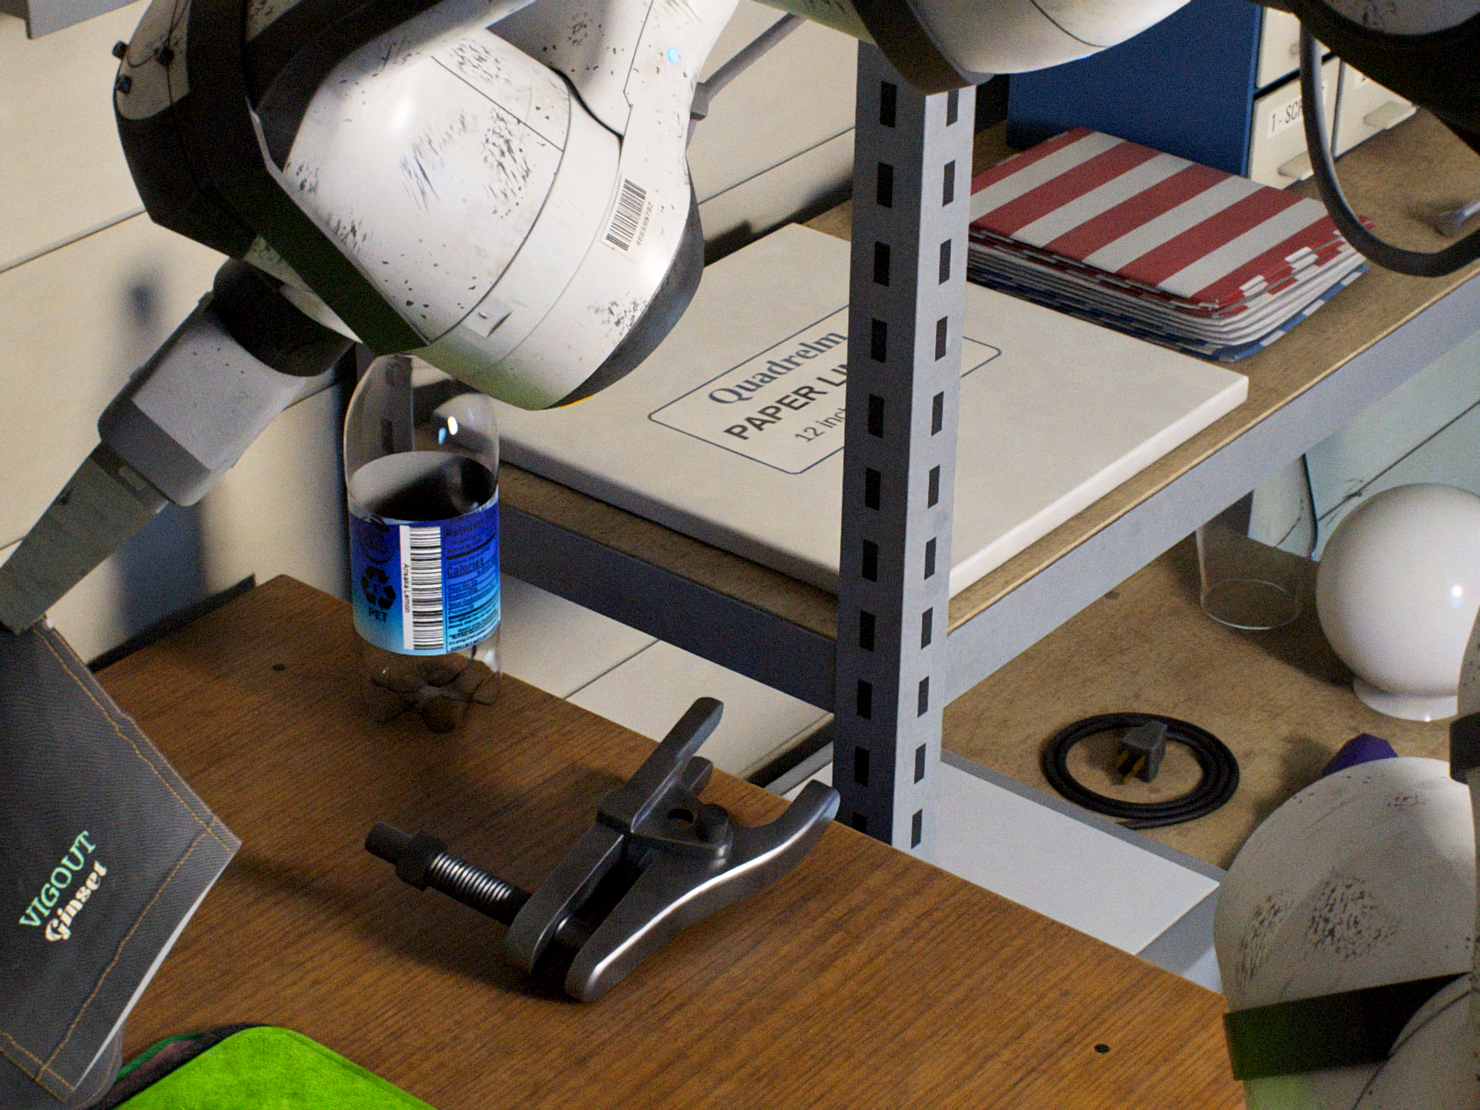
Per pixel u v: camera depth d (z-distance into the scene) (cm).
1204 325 193.6
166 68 99.7
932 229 154.6
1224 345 194.2
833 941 154.3
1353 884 91.4
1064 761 235.4
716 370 188.4
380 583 164.2
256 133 98.0
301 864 158.7
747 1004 150.2
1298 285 198.3
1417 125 224.1
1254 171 210.0
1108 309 197.2
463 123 101.2
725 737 225.3
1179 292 194.0
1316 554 289.9
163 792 134.9
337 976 151.4
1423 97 74.9
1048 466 179.6
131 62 101.5
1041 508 175.7
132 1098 142.6
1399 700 241.7
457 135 101.1
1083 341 192.3
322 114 98.5
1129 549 180.5
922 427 159.5
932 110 151.5
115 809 133.3
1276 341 196.4
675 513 175.6
